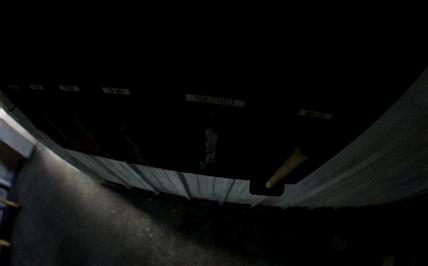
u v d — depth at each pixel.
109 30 0.220
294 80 0.263
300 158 0.352
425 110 0.289
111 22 0.209
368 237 1.124
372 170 0.613
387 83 0.224
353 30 0.175
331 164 0.593
